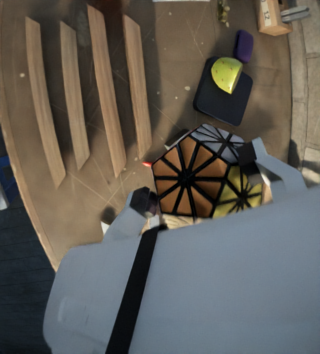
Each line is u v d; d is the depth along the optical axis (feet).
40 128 0.885
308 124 1.294
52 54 0.822
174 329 0.173
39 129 0.886
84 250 0.382
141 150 1.087
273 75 1.241
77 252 0.395
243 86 1.133
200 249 0.213
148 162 1.160
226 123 1.243
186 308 0.175
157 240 0.268
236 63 0.889
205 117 1.192
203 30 0.998
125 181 1.174
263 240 0.170
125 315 0.182
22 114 0.874
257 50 1.138
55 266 1.216
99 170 1.104
